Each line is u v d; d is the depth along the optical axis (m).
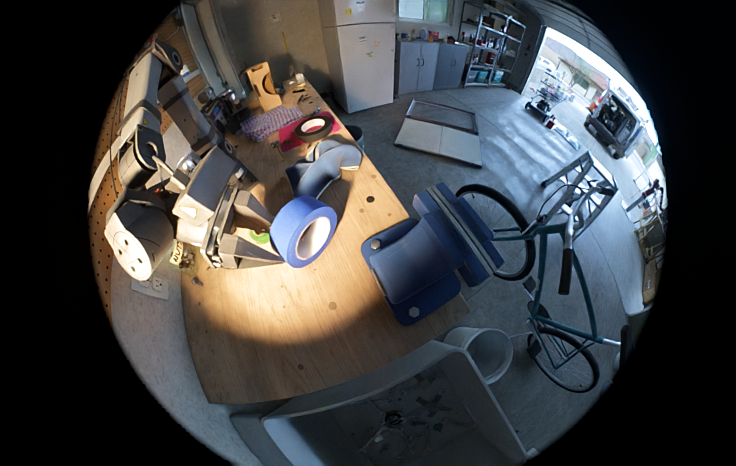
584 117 3.541
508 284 1.060
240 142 0.534
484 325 0.935
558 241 1.189
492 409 0.188
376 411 0.373
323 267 0.307
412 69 2.147
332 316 0.263
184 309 0.236
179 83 0.144
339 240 0.333
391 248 0.247
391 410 0.373
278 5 0.940
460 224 0.207
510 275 0.822
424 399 0.390
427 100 2.406
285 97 0.712
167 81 0.120
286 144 0.487
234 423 0.132
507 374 0.718
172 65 0.100
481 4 1.273
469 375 0.257
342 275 0.299
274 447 0.118
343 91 1.886
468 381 0.272
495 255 0.184
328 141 0.415
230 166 0.136
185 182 0.097
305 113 0.592
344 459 0.193
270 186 0.408
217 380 0.168
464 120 2.119
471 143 1.795
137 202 0.069
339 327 0.254
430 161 1.679
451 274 0.280
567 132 2.203
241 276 0.292
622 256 0.932
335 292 0.284
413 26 1.816
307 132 0.475
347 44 1.343
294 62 1.701
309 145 0.468
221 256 0.152
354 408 0.379
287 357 0.222
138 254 0.062
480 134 1.957
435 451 0.244
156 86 0.081
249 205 0.194
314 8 1.172
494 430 0.189
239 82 1.240
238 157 0.485
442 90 2.674
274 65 1.595
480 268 0.178
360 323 0.258
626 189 1.599
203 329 0.222
